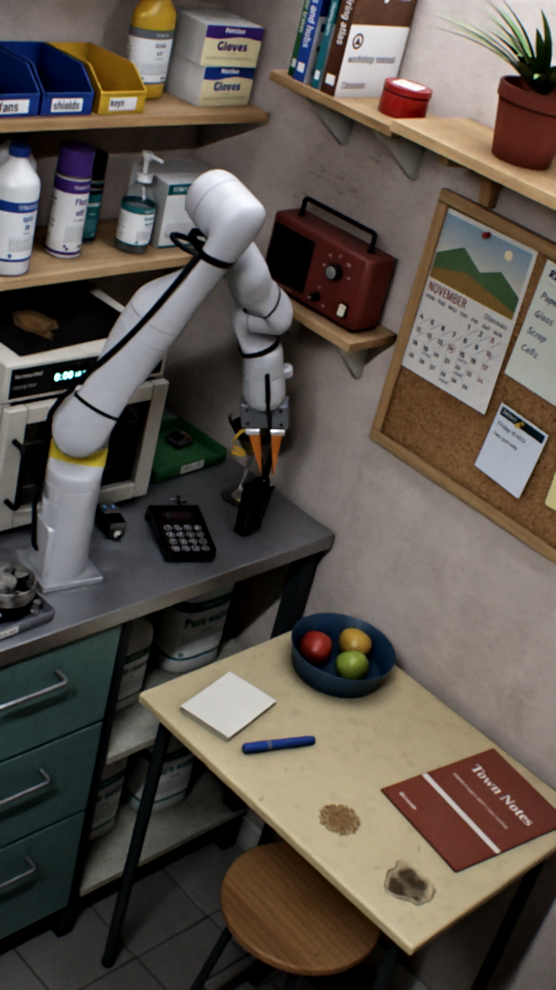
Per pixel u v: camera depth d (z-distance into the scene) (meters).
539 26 1.966
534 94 1.820
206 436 2.676
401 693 2.395
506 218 2.085
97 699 2.264
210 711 2.217
